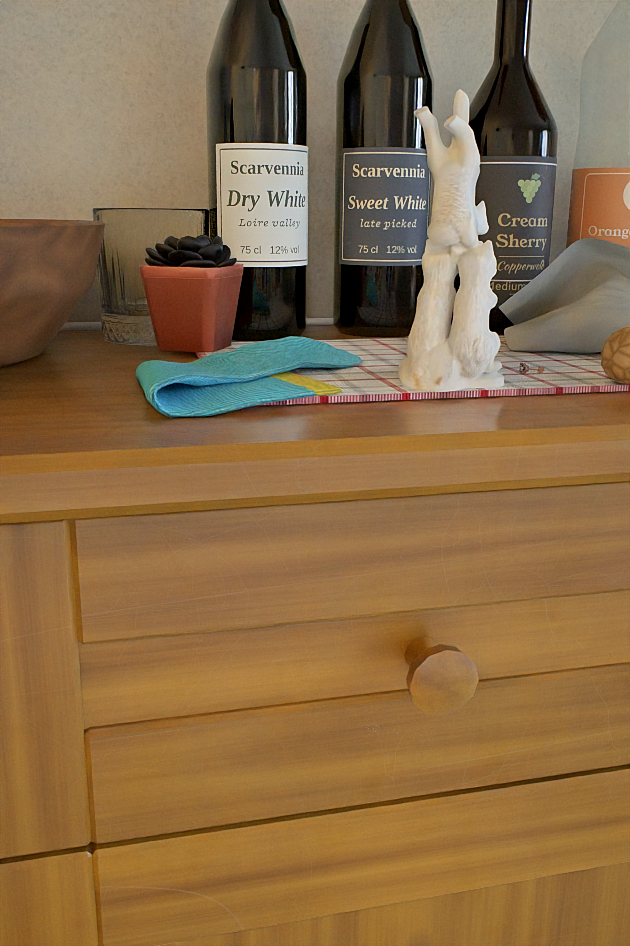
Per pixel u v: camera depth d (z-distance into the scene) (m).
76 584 0.399
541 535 0.448
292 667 0.440
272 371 0.492
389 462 0.396
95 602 0.402
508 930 0.519
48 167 0.733
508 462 0.410
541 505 0.444
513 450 0.409
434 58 0.783
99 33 0.716
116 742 0.422
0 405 0.454
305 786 0.454
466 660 0.419
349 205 0.692
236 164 0.648
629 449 0.424
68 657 0.405
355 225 0.692
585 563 0.459
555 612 0.468
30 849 0.426
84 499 0.368
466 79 0.795
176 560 0.406
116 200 0.752
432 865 0.487
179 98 0.743
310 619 0.430
